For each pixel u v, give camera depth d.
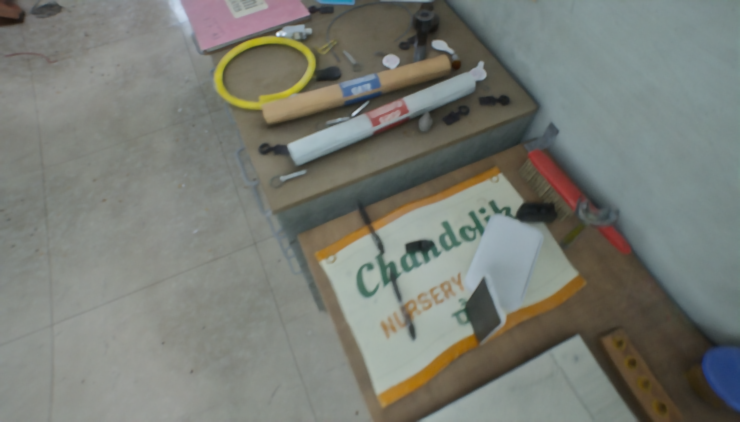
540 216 0.843
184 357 1.478
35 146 1.961
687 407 0.695
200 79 2.182
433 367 0.725
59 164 1.908
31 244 1.703
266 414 1.386
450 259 0.827
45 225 1.747
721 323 0.727
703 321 0.755
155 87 2.155
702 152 0.637
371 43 1.035
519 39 0.931
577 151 0.895
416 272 0.811
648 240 0.801
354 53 1.017
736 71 0.566
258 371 1.455
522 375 0.686
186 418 1.378
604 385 0.676
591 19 0.732
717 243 0.672
